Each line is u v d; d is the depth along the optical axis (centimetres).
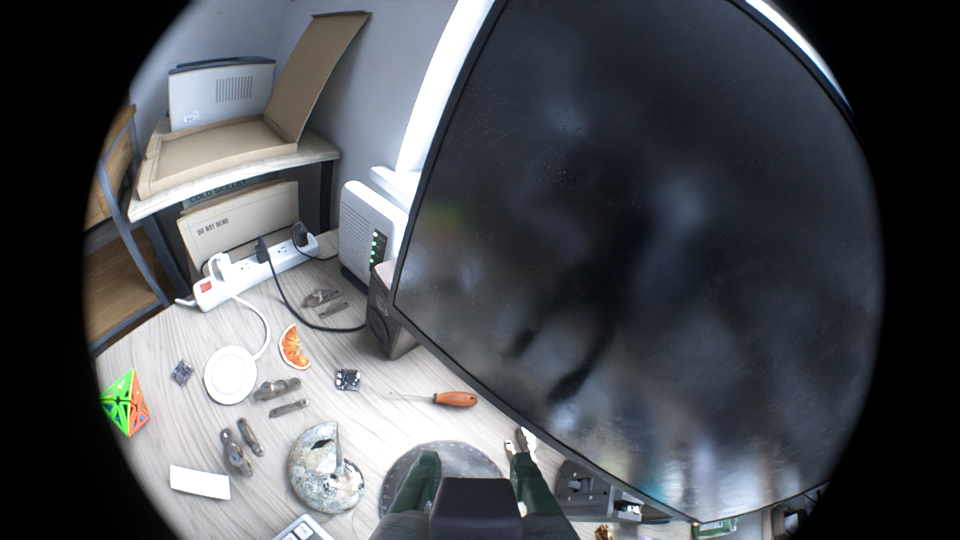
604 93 7.4
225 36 27.7
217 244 36.3
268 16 35.5
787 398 6.3
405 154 43.2
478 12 26.7
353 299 42.6
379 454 26.8
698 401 10.2
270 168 35.3
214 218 32.7
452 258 15.5
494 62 8.8
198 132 28.8
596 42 6.4
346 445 25.6
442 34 26.9
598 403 14.4
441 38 27.4
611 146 8.3
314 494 17.8
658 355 10.8
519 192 11.4
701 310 8.7
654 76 6.0
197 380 18.2
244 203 38.5
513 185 11.4
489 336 16.9
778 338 6.4
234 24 26.9
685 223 7.9
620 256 10.1
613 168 8.7
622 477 16.7
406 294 20.1
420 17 26.5
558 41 7.1
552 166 10.0
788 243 5.2
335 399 29.4
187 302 22.0
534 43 7.6
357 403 30.6
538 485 12.3
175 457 9.2
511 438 36.5
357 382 32.5
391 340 33.1
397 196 41.4
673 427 11.8
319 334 34.8
